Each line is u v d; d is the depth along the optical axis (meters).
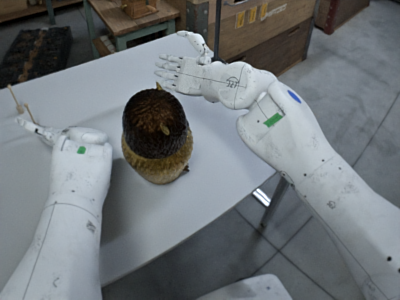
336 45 2.428
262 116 0.369
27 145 0.570
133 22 1.158
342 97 1.784
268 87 0.389
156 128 0.451
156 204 0.484
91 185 0.301
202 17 1.256
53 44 2.037
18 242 0.340
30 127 0.458
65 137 0.378
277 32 1.751
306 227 0.957
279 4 1.646
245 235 0.944
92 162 0.341
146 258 0.369
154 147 0.450
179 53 1.021
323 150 0.304
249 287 0.519
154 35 1.664
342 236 0.219
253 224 0.994
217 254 0.861
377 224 0.205
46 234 0.195
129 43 1.662
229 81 0.417
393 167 1.191
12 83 1.552
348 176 0.267
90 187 0.297
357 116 1.601
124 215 0.450
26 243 0.343
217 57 0.949
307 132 0.323
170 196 0.505
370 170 1.203
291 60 2.065
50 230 0.201
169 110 0.484
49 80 0.818
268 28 1.661
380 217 0.211
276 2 1.617
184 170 0.557
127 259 0.362
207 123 0.715
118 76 0.877
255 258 0.839
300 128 0.326
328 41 2.494
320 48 2.384
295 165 0.304
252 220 1.014
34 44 2.005
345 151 1.351
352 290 0.644
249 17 1.419
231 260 0.835
